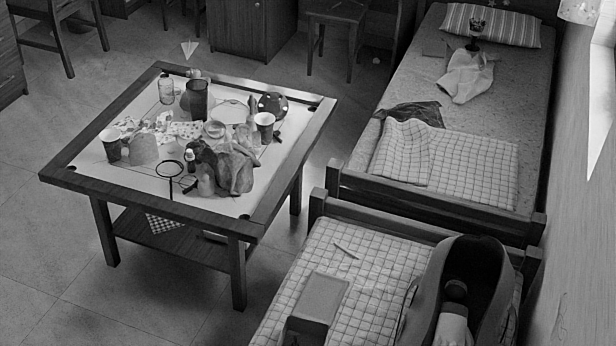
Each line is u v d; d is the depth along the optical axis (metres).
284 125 2.505
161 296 2.510
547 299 1.841
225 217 2.061
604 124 1.938
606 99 2.054
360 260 2.129
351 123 3.497
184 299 2.506
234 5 3.725
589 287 1.342
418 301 1.845
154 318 2.425
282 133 2.463
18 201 2.887
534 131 2.773
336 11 3.592
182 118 2.510
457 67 3.098
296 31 4.303
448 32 3.470
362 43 3.926
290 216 2.906
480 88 2.944
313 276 2.053
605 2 2.253
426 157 2.504
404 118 2.762
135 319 2.415
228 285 2.574
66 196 2.931
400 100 2.903
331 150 3.301
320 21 3.611
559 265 1.800
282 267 2.665
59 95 3.584
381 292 2.029
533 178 2.518
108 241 2.503
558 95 3.111
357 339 1.879
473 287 2.056
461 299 2.015
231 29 3.838
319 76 3.864
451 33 3.463
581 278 1.451
